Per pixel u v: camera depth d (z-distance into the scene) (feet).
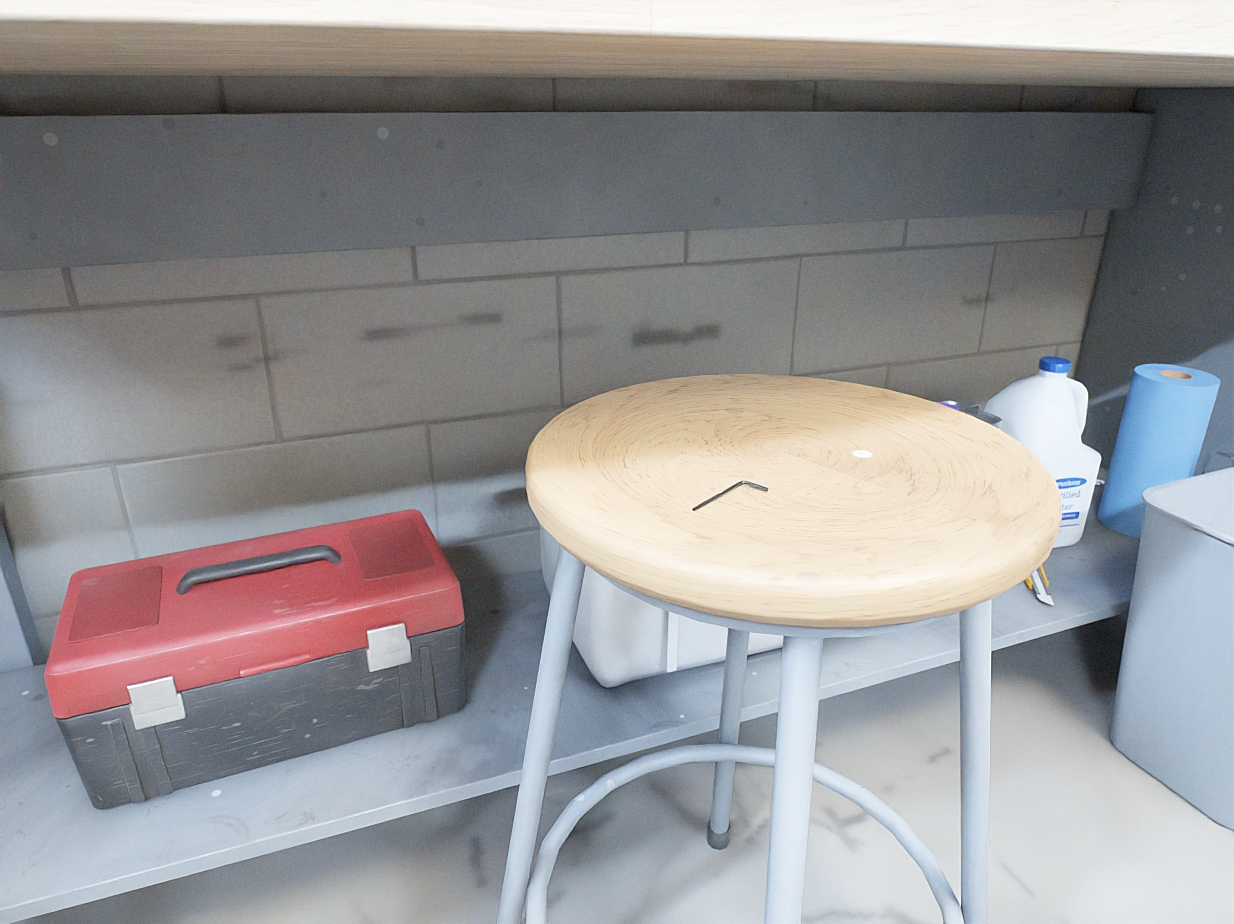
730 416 2.088
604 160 3.669
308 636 2.813
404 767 2.946
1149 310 4.926
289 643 2.793
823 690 3.366
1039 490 1.681
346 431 3.860
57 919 3.033
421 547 3.186
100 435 3.481
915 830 3.429
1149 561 3.482
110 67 2.340
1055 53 1.610
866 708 4.123
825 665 3.485
